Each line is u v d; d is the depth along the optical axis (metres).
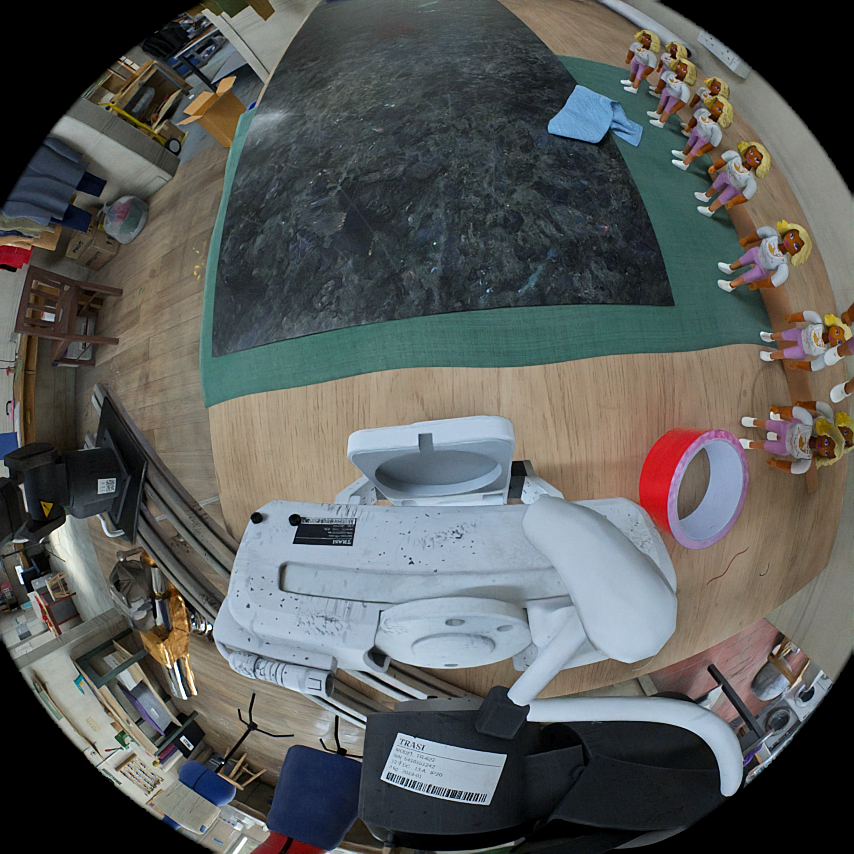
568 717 0.052
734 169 0.124
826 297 0.169
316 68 0.249
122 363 1.392
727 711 0.962
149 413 1.360
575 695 1.083
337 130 0.250
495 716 0.058
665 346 0.226
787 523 0.205
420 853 0.827
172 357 1.316
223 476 0.284
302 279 0.261
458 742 0.056
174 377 1.318
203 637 1.412
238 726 1.485
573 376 0.239
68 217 0.643
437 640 0.099
